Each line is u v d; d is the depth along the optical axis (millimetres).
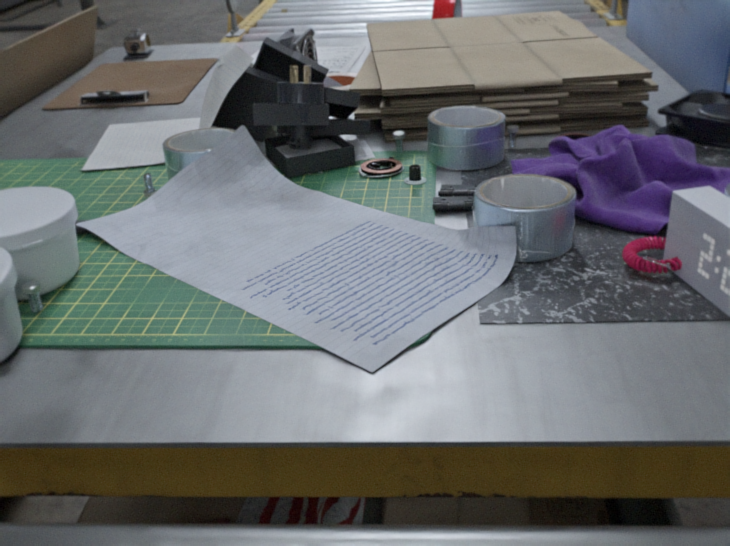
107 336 641
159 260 757
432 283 690
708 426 509
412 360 593
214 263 748
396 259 734
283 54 1041
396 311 651
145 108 1261
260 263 742
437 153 943
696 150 955
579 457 572
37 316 677
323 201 869
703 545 421
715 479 574
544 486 586
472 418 529
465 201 832
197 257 761
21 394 581
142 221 833
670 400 534
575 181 821
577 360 582
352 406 547
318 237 787
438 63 1121
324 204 861
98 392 578
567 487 585
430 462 582
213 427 535
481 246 730
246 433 528
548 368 575
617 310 638
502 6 1926
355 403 550
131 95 1287
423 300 664
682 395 539
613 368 570
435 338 618
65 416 555
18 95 1307
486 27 1330
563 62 1087
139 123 1186
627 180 823
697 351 584
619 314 633
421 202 853
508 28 1315
